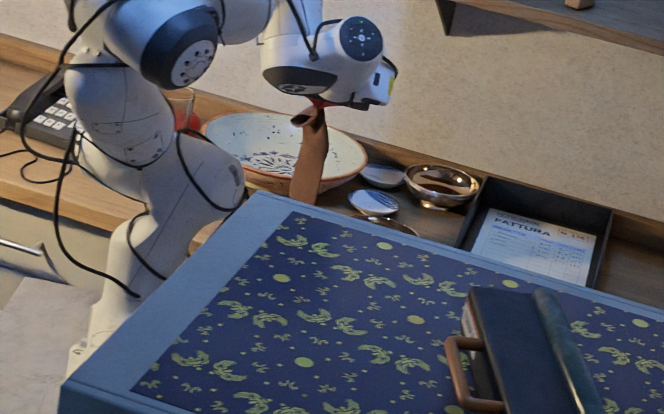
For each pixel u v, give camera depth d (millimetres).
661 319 1409
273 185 2510
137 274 1974
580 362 1161
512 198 2681
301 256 1385
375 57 1994
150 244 1950
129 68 1699
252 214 1455
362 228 1475
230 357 1183
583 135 2649
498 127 2693
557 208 2664
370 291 1343
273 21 2009
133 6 1632
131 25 1630
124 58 1660
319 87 2027
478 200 2611
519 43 2623
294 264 1366
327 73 2010
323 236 1437
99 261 2425
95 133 1747
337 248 1417
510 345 1190
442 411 1168
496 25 2624
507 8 2299
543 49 2614
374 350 1240
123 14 1634
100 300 2066
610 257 2586
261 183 2516
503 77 2655
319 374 1185
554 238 2597
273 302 1287
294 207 1491
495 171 2727
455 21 2644
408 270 1401
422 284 1378
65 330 2152
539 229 2621
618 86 2597
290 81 2003
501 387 1128
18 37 2932
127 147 1777
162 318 1223
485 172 2724
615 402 1236
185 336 1201
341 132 2732
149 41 1619
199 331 1213
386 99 2137
